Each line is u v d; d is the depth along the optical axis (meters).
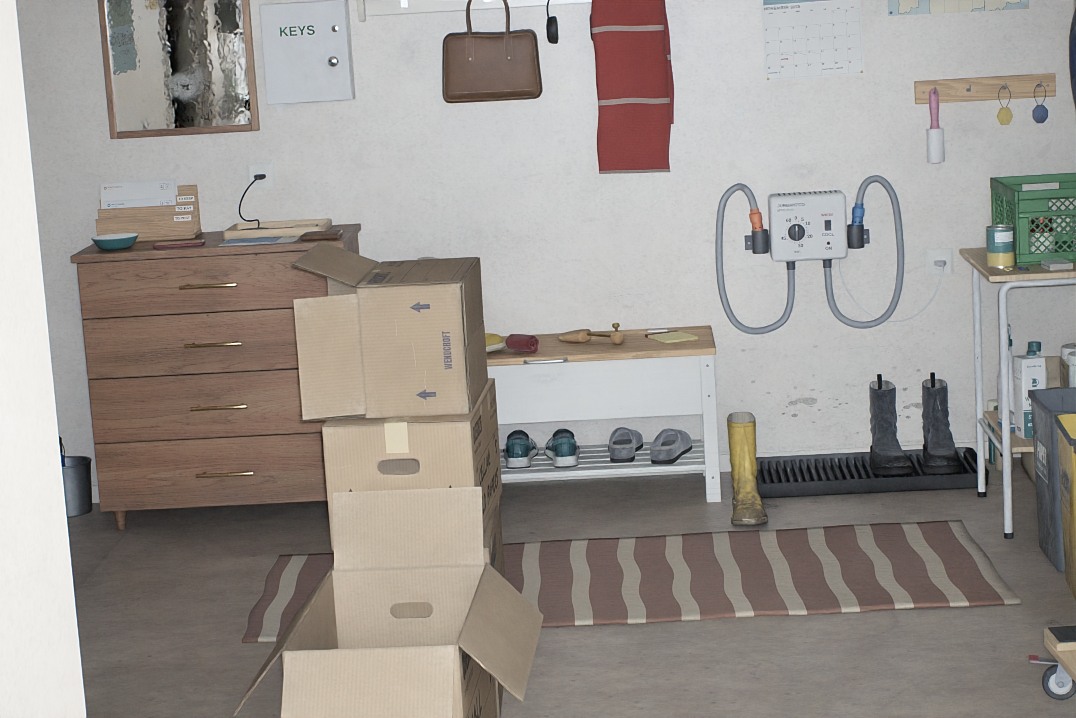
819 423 7.063
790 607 5.574
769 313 7.008
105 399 6.693
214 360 6.659
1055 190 6.073
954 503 6.526
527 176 6.963
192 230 6.855
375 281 4.898
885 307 6.990
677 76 6.891
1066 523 5.577
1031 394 5.910
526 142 6.945
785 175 6.931
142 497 6.741
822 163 6.920
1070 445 5.375
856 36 6.846
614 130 6.671
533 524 6.581
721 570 5.957
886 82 6.869
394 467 5.344
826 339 7.015
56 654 2.186
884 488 6.695
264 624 5.705
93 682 5.352
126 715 5.097
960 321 6.988
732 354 7.035
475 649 4.222
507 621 4.506
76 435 7.166
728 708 4.898
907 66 6.858
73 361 7.124
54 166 7.017
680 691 5.029
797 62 6.867
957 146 6.894
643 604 5.682
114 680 5.357
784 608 5.569
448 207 6.990
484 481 5.007
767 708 4.883
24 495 2.104
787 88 6.884
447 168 6.969
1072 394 5.955
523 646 4.456
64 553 2.234
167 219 6.851
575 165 6.951
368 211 7.002
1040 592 5.607
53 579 2.189
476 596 4.483
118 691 5.273
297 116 6.959
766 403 7.058
